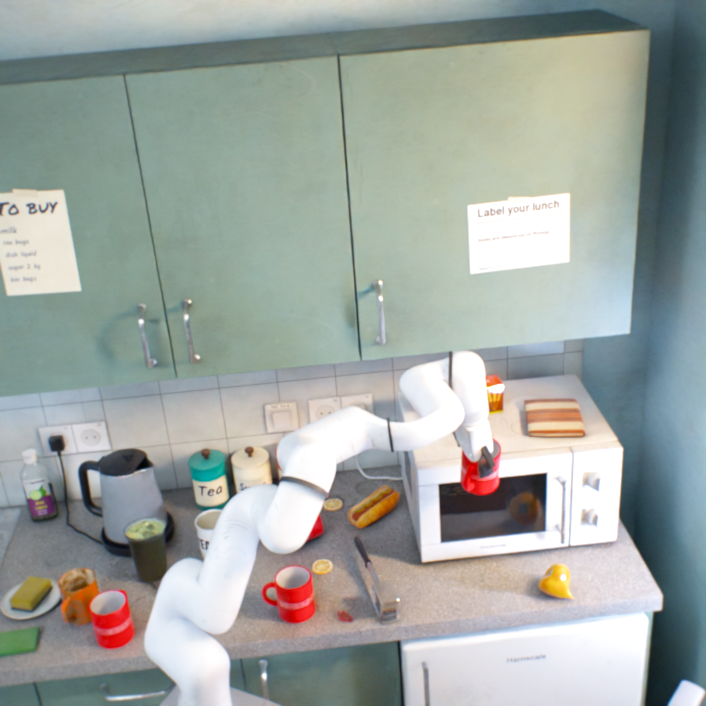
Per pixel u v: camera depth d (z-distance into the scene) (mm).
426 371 1706
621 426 2580
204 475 2382
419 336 2035
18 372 1993
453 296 2000
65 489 2488
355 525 2339
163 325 1973
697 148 2059
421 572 2164
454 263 1967
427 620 2023
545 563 2161
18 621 2111
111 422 2431
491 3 2060
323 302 1981
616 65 1813
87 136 1788
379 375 2437
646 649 2161
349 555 2236
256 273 1939
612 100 1843
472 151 1864
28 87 1739
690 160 2101
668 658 2564
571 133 1865
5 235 1859
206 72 1754
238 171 1842
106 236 1878
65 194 1833
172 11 2012
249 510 1665
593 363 2484
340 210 1895
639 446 2614
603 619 2079
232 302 1963
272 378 2414
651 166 2257
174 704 1943
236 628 2042
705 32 1964
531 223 1941
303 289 1964
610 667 2122
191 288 1942
